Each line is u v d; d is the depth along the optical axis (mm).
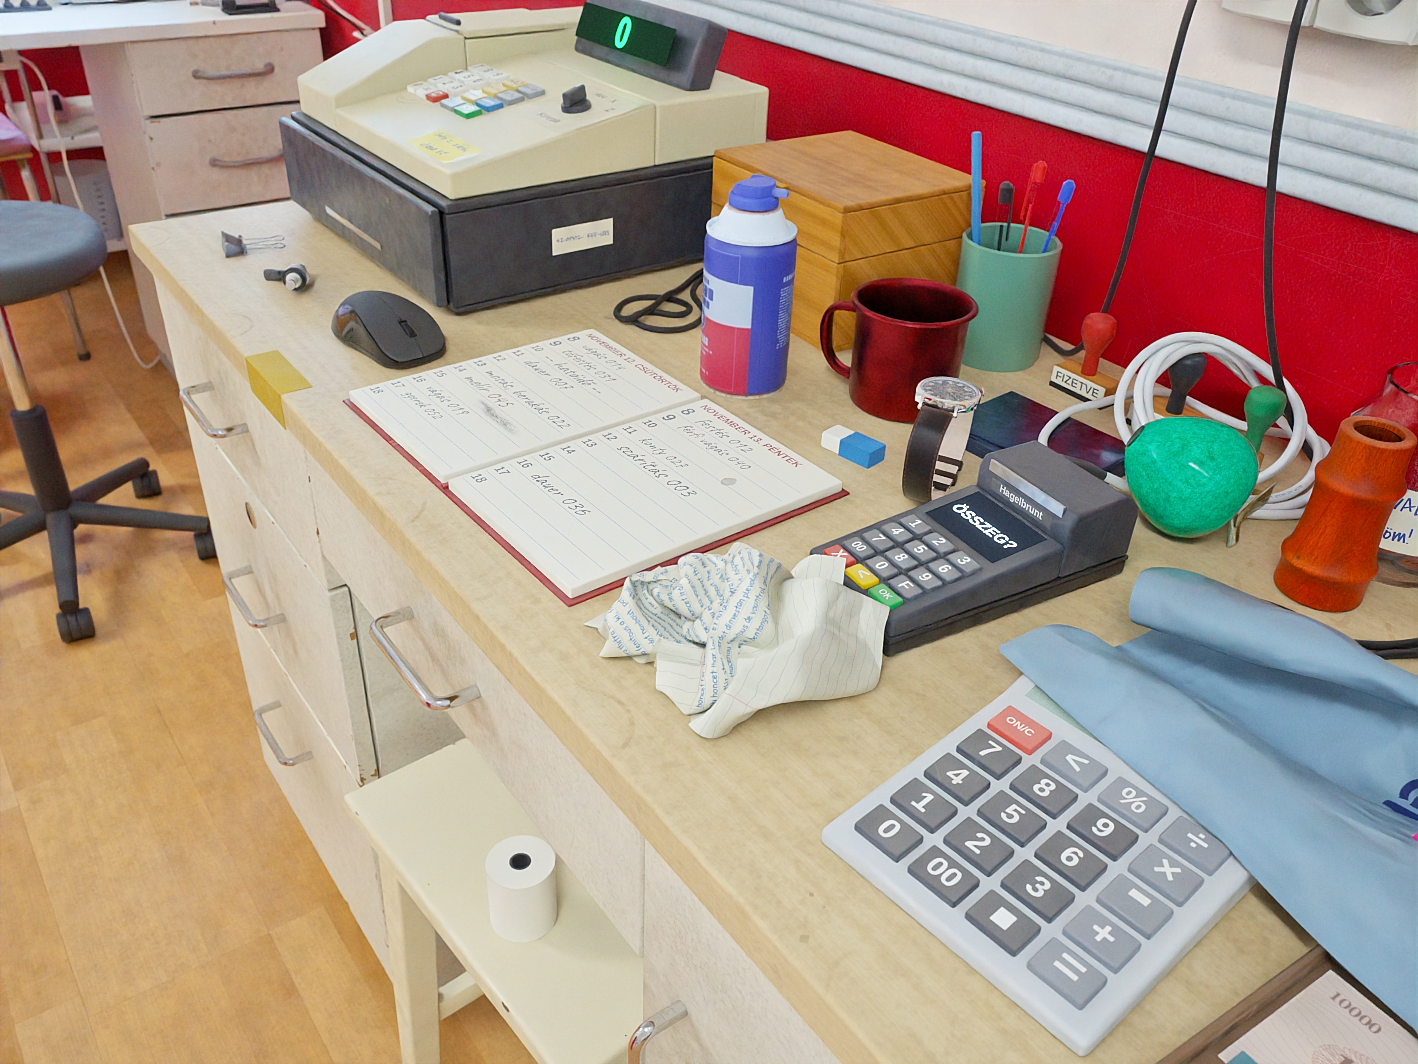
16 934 1347
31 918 1366
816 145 1015
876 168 963
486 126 986
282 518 1012
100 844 1461
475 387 846
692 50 1022
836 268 902
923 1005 447
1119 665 559
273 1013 1277
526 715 660
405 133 990
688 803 529
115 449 2272
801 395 878
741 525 712
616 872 620
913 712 586
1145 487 707
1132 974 446
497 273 969
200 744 1614
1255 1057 428
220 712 1669
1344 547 652
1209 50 832
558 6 1504
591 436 792
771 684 556
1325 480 645
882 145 1024
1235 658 617
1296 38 665
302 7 2096
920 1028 439
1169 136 868
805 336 958
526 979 806
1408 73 734
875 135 1120
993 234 936
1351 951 445
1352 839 464
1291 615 562
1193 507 691
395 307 901
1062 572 662
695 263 1102
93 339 2681
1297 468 815
